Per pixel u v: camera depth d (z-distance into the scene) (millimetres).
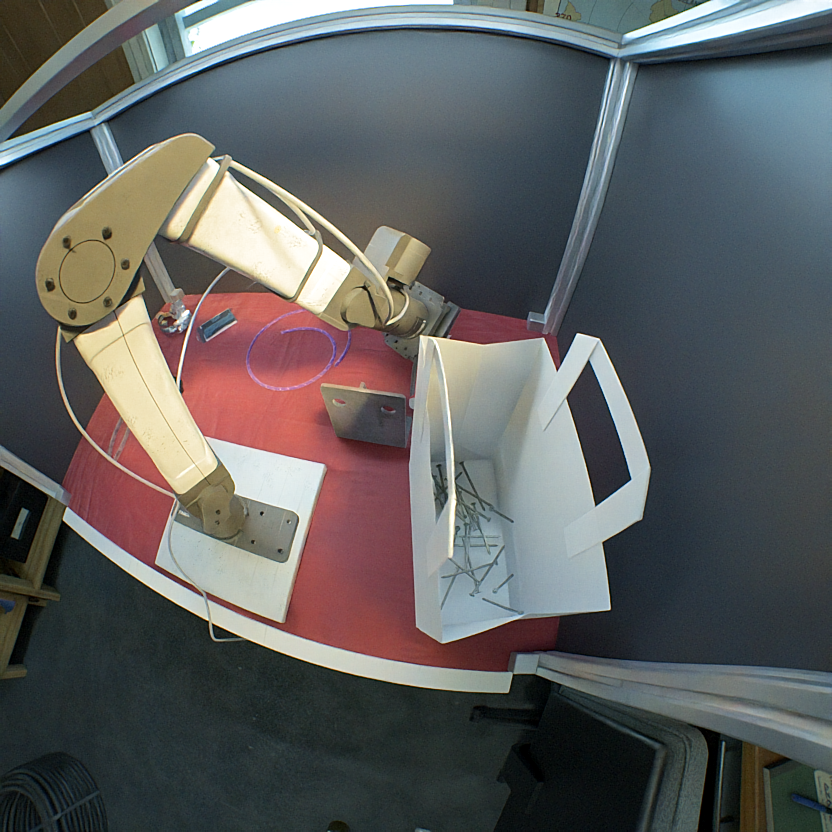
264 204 191
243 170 146
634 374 299
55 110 379
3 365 264
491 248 514
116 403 180
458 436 407
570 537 223
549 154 342
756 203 95
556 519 254
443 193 445
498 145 353
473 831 482
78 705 569
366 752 695
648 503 239
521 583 329
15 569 713
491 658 331
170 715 668
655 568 200
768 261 98
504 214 453
